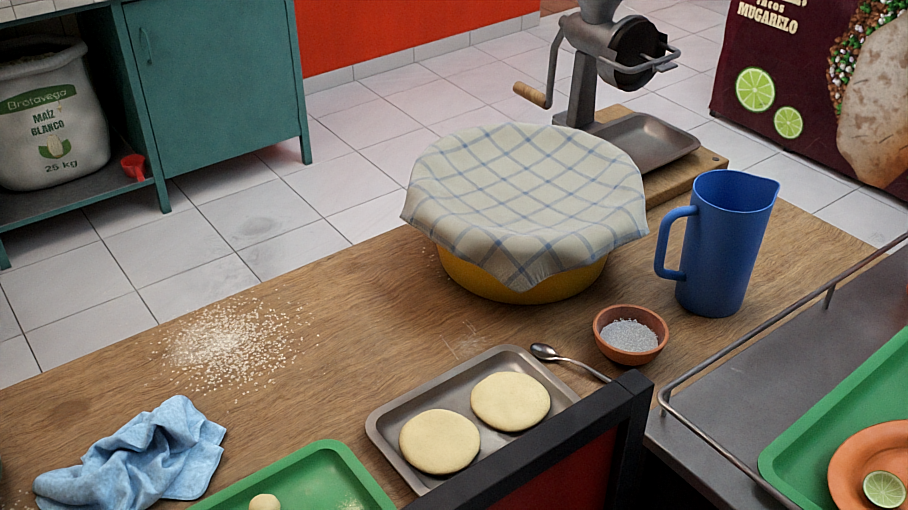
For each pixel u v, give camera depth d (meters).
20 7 2.348
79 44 2.700
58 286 2.660
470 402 1.096
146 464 1.007
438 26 4.014
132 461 1.009
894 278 1.163
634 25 1.423
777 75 3.238
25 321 2.525
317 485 0.998
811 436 0.923
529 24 4.369
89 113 2.795
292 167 3.250
